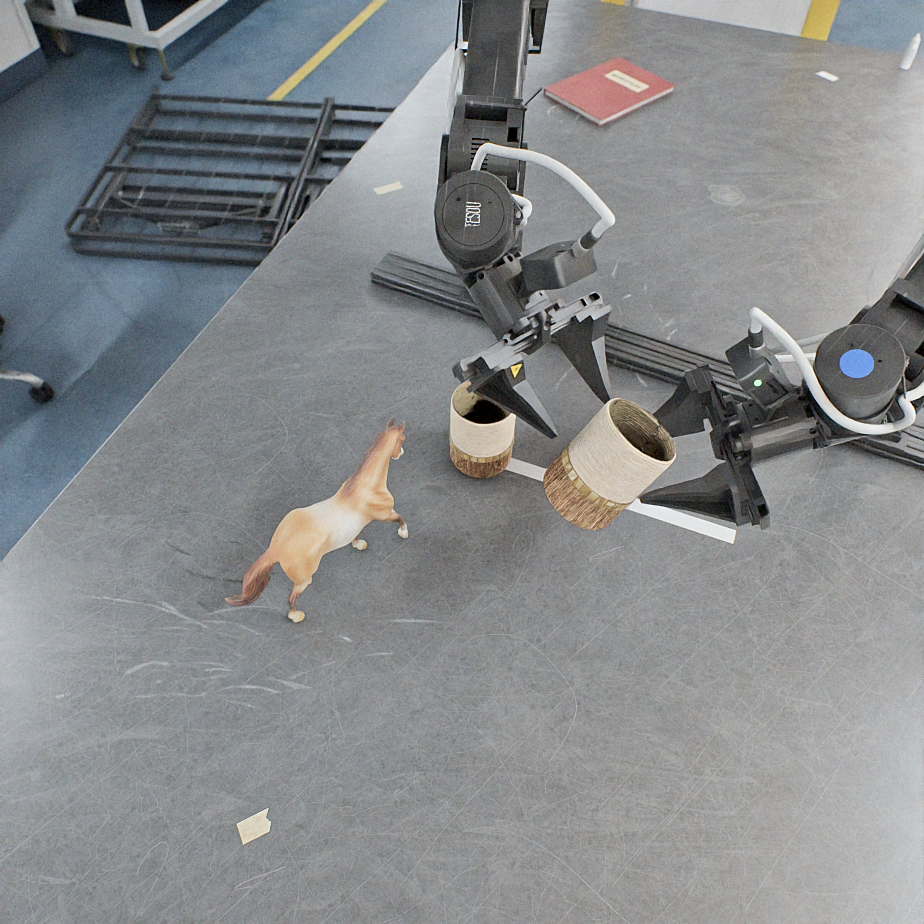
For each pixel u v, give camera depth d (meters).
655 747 0.751
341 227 1.249
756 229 1.266
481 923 0.658
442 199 0.611
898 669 0.805
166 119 3.065
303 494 0.927
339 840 0.696
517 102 0.677
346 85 3.256
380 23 3.619
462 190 0.610
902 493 0.943
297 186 2.680
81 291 2.430
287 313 1.122
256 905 0.663
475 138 0.664
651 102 1.512
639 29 1.707
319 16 3.653
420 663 0.799
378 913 0.661
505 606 0.841
